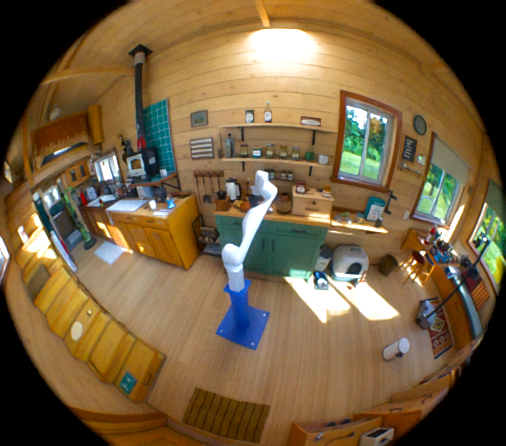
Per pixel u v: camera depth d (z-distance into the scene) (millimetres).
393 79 519
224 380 868
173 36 578
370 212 1328
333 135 1149
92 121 1204
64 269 667
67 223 2499
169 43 678
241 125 1138
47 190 1604
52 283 485
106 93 1063
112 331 774
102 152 1793
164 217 1395
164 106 1234
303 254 1478
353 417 352
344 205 1518
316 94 960
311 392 719
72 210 1700
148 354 834
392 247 1606
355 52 515
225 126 1167
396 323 1025
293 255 1516
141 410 349
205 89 1115
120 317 1203
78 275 1532
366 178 1351
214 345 1148
